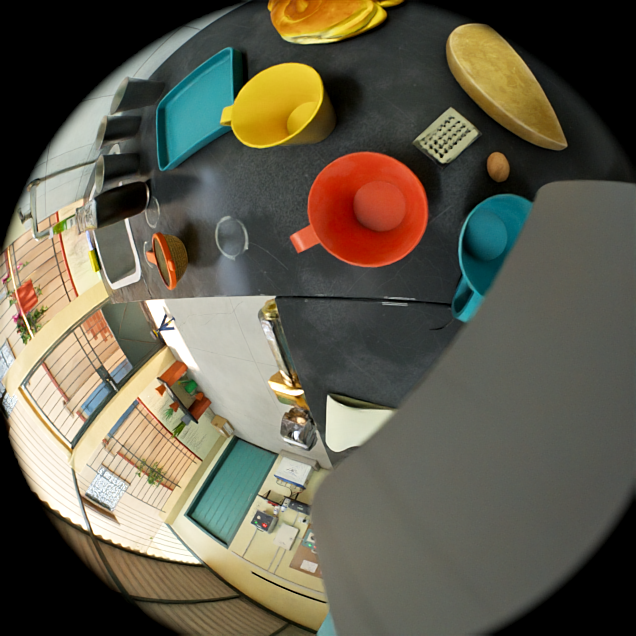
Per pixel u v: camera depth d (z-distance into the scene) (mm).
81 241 1001
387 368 257
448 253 162
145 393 2107
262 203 185
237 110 85
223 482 2953
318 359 286
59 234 654
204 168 171
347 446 371
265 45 60
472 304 129
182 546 1587
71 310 1038
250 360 1883
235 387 2341
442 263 169
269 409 2352
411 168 131
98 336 2263
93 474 1773
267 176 166
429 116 97
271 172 163
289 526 2199
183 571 918
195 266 263
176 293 316
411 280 188
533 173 89
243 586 1237
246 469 3222
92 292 1307
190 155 158
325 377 303
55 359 1276
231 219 205
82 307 1190
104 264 411
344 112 114
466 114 84
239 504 2612
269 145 98
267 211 189
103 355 2373
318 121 92
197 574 1056
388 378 267
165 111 110
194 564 1220
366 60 72
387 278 195
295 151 146
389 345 237
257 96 84
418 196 103
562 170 69
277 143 97
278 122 120
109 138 88
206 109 118
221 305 1593
